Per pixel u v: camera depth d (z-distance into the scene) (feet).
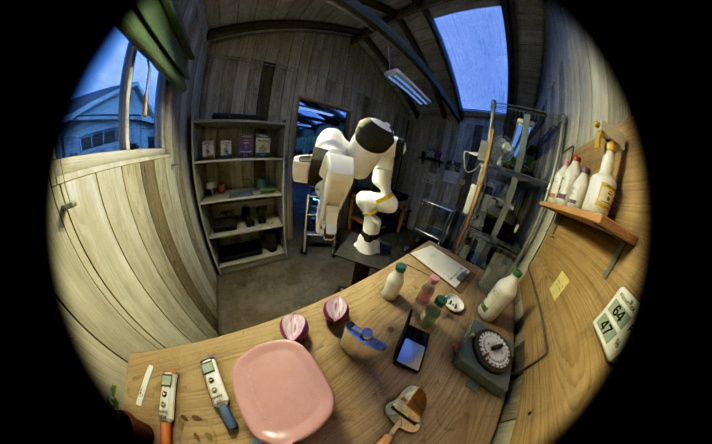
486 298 1.226
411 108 7.785
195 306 1.944
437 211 8.698
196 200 3.277
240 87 3.335
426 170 8.830
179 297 1.493
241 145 3.649
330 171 0.674
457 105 5.517
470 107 5.403
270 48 3.126
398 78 2.865
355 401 0.595
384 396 0.627
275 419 0.323
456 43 2.780
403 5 2.118
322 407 0.429
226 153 3.566
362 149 1.106
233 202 4.881
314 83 4.772
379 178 2.591
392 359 0.862
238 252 5.058
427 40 3.251
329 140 1.111
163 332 0.800
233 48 2.429
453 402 0.503
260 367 0.553
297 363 0.637
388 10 2.334
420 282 1.776
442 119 7.175
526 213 2.510
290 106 4.725
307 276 5.265
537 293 0.890
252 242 5.700
